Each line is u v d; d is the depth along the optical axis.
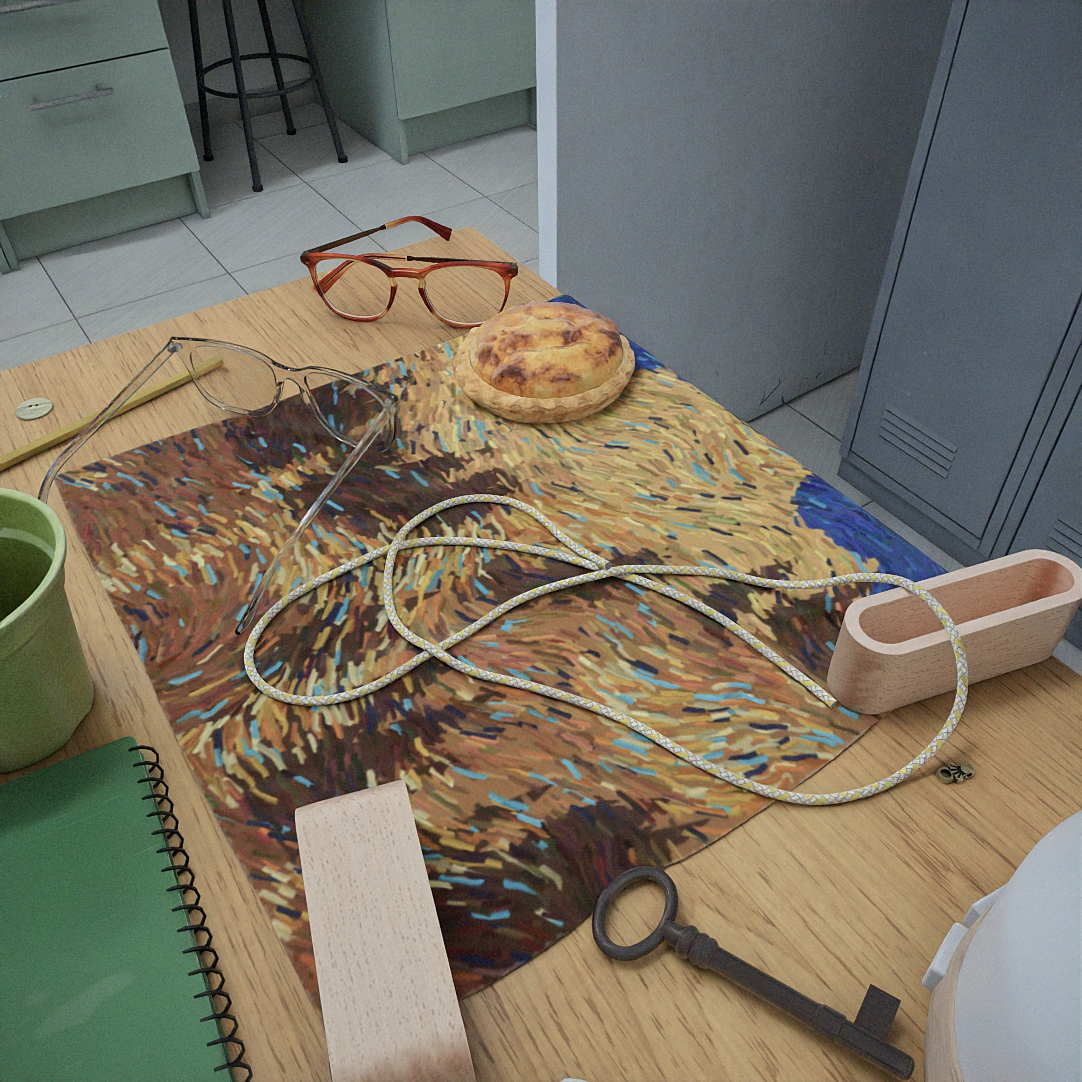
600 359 0.551
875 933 0.344
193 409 0.569
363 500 0.508
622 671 0.427
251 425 0.556
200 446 0.542
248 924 0.348
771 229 1.495
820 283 1.652
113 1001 0.318
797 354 1.733
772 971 0.335
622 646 0.437
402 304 0.650
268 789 0.386
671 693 0.418
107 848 0.357
